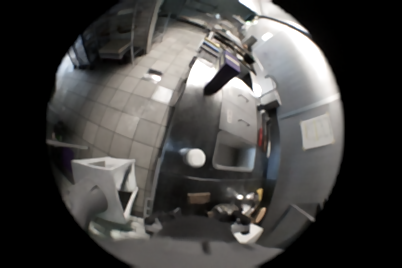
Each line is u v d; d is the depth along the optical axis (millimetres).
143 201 880
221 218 92
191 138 363
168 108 1281
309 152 272
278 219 249
